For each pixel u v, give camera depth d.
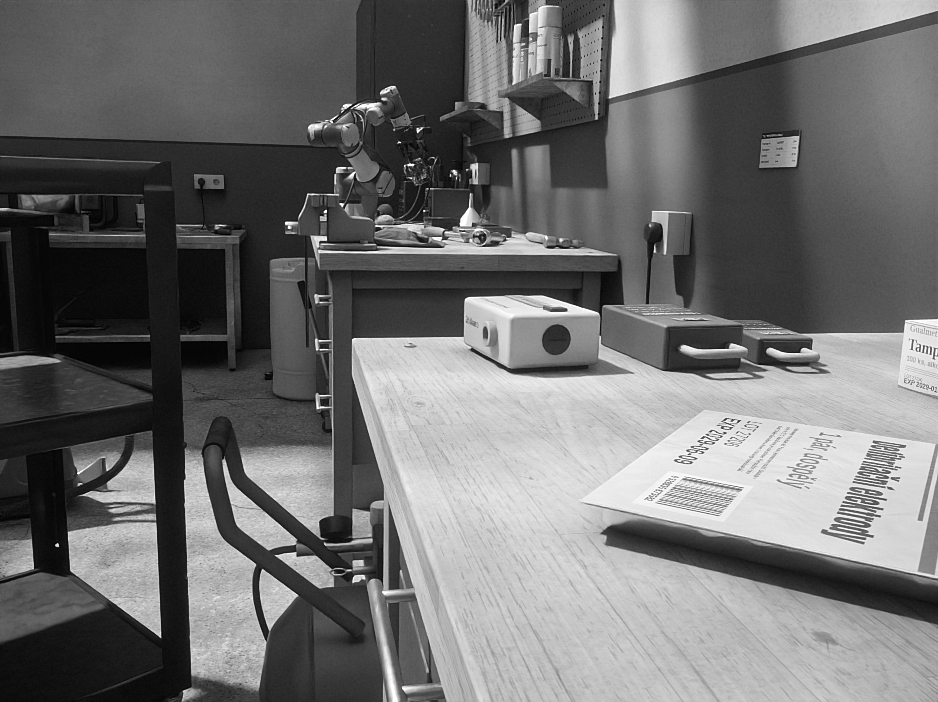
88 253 5.170
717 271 1.596
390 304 2.066
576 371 0.740
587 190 2.303
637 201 1.966
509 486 0.452
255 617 2.105
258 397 4.244
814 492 0.410
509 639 0.299
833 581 0.350
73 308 5.212
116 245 4.574
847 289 1.220
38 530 1.884
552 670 0.281
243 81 5.156
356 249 2.005
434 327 2.096
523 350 0.720
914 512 0.387
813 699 0.268
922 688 0.276
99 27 4.958
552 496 0.439
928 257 1.063
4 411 1.363
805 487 0.417
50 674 1.496
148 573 2.326
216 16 5.063
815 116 1.290
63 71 4.965
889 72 1.128
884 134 1.139
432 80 3.924
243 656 1.931
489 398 0.639
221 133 5.187
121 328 4.889
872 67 1.161
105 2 4.940
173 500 1.477
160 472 1.450
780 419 0.599
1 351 4.746
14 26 4.876
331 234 2.032
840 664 0.289
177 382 1.449
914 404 0.651
